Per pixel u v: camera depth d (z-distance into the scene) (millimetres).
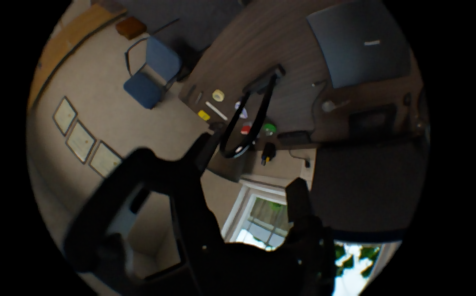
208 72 462
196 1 601
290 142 557
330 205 231
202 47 1062
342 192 223
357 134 295
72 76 406
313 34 178
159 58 830
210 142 67
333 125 362
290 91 365
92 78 628
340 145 410
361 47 102
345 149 284
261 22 219
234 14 654
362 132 271
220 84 496
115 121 849
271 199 624
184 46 1116
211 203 869
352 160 244
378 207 92
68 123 434
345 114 292
